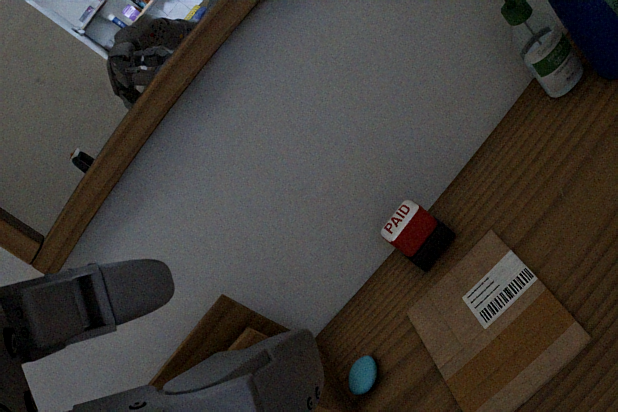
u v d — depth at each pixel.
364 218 0.578
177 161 0.487
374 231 0.589
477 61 0.546
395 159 0.561
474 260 0.489
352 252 0.590
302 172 0.533
